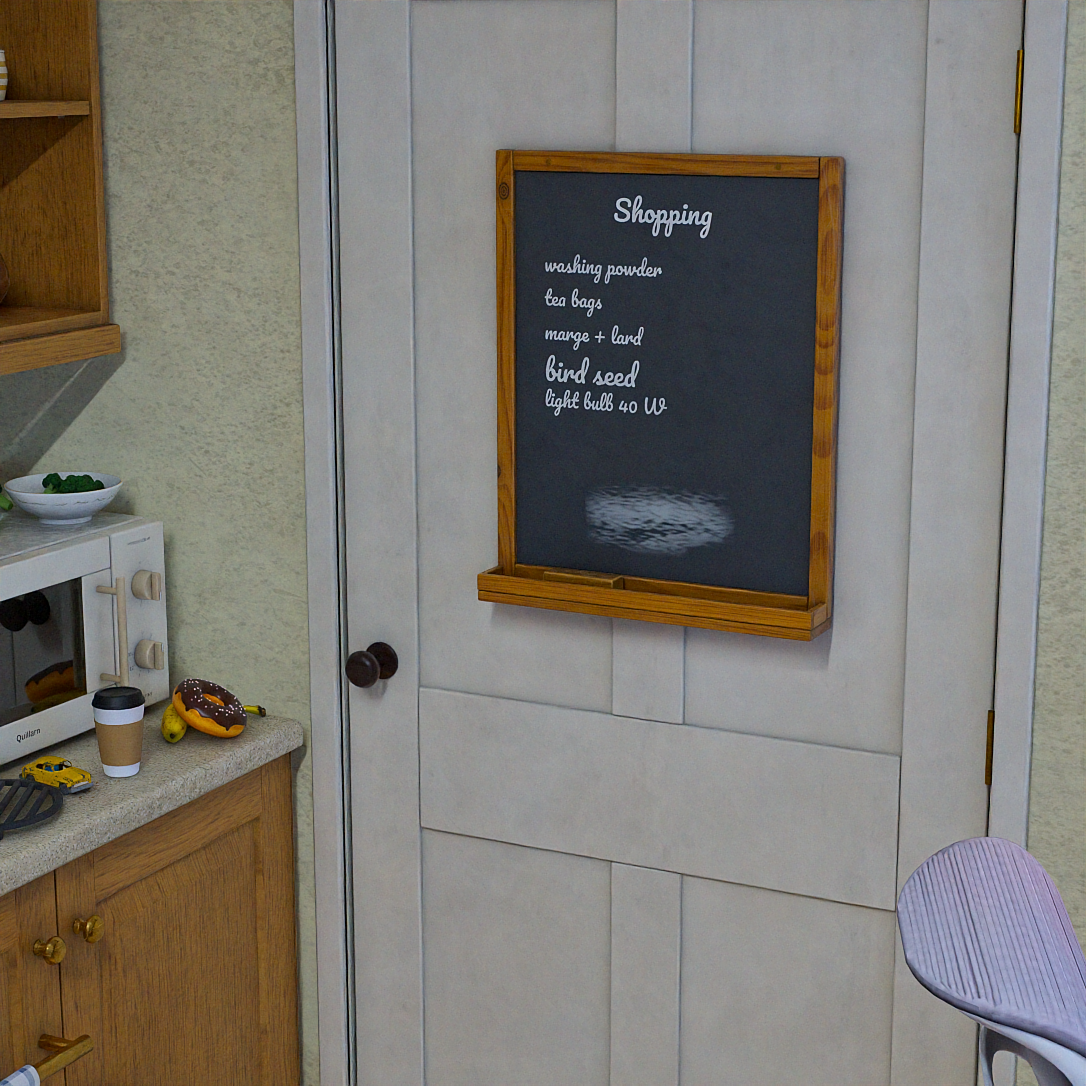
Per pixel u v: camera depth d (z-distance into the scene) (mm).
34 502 2971
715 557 2741
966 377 2562
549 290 2773
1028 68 2441
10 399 3211
